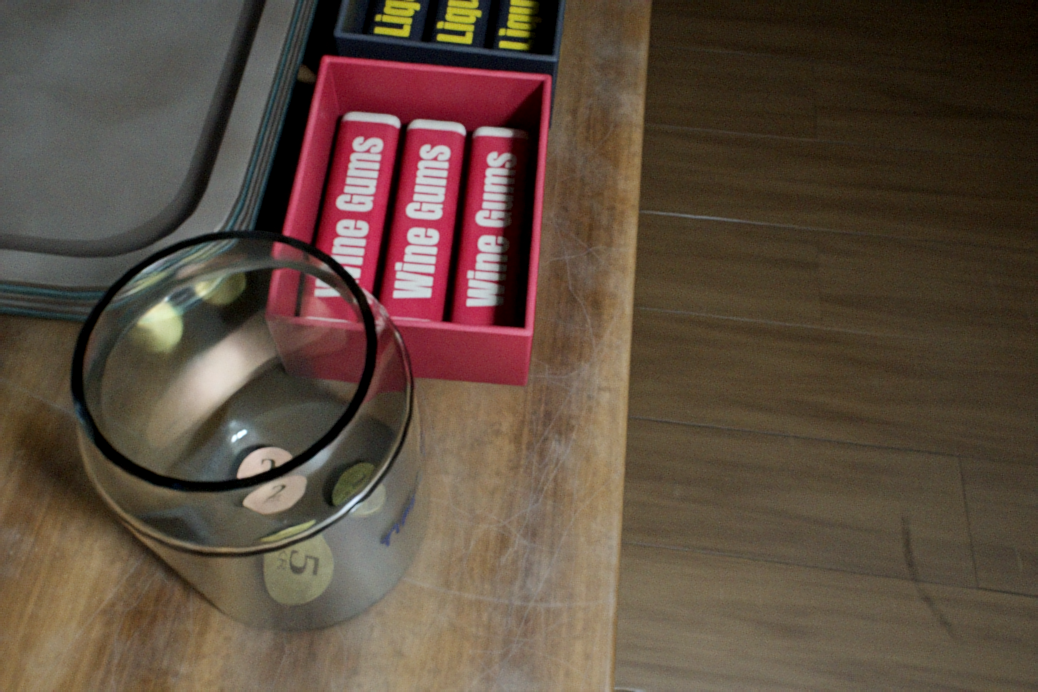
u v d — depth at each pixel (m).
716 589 1.266
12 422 0.365
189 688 0.322
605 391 0.380
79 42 0.424
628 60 0.468
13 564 0.340
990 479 1.357
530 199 0.422
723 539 1.299
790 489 1.338
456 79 0.405
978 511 1.333
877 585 1.278
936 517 1.327
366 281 0.376
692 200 1.578
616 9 0.485
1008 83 1.724
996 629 1.257
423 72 0.403
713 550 1.291
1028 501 1.344
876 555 1.297
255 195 0.388
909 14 1.802
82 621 0.331
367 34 0.443
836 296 1.496
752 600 1.261
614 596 0.341
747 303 1.484
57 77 0.414
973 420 1.401
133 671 0.324
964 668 1.232
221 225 0.359
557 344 0.390
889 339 1.462
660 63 1.725
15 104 0.406
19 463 0.358
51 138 0.398
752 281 1.504
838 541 1.304
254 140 0.379
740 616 1.250
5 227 0.376
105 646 0.327
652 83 1.701
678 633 1.237
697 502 1.323
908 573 1.287
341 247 0.383
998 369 1.443
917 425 1.393
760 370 1.428
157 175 0.391
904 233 1.559
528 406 0.376
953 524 1.323
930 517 1.326
